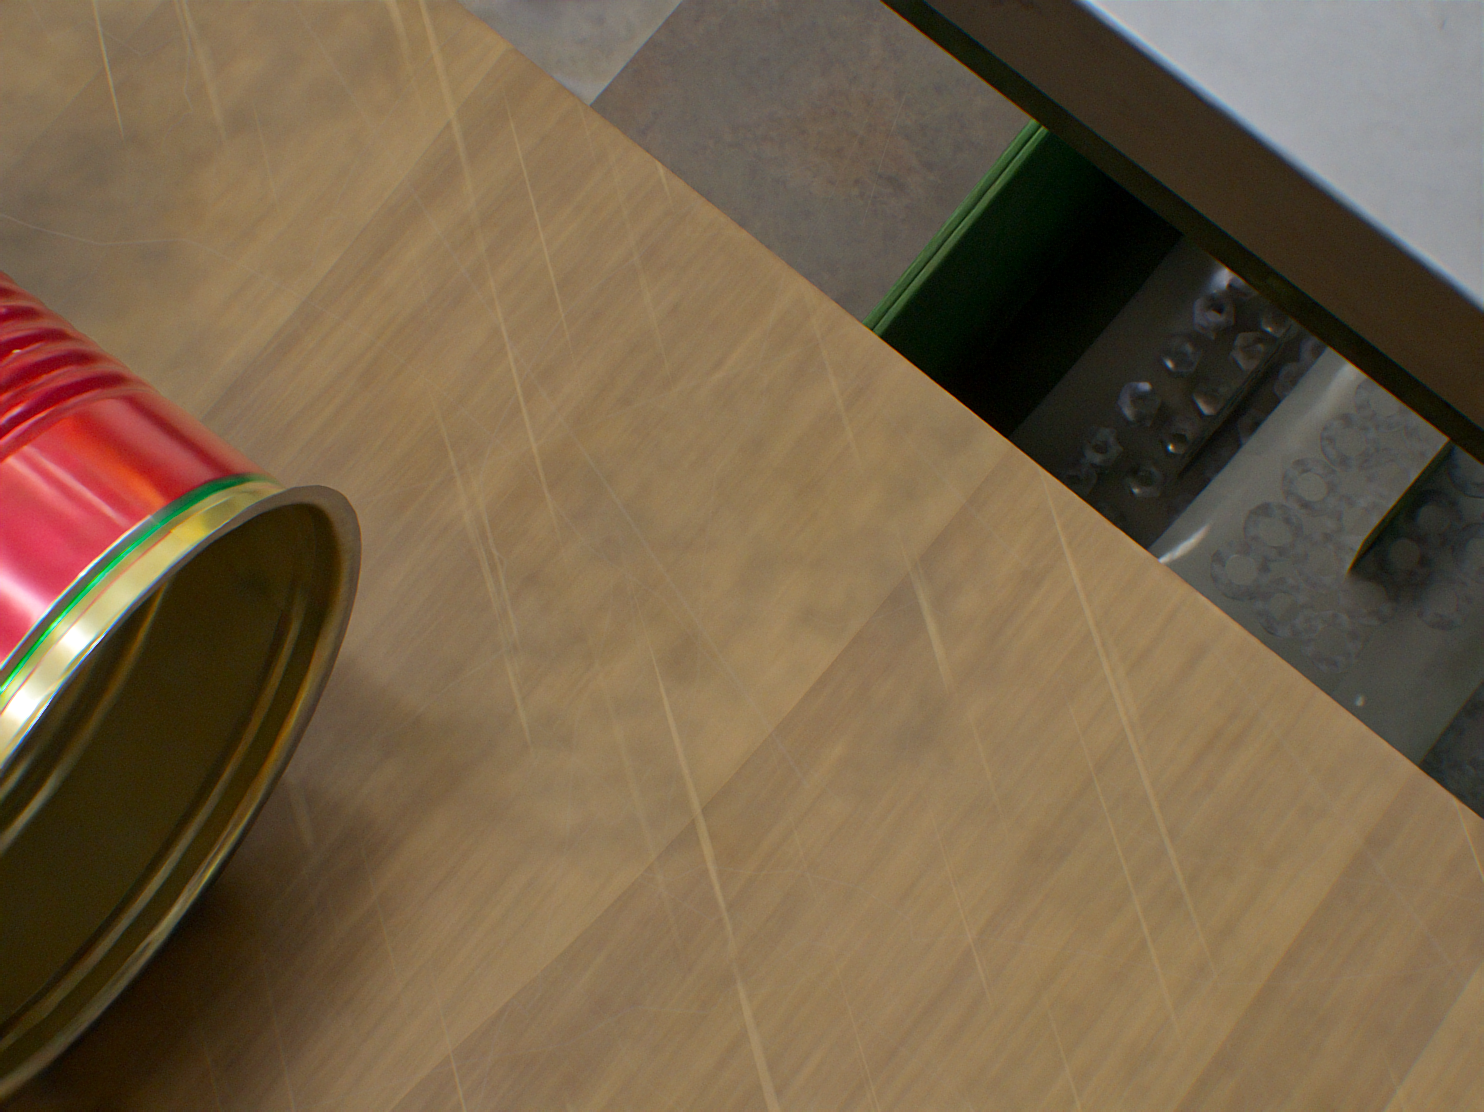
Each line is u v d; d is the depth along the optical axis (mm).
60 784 452
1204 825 460
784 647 467
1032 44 524
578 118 496
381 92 496
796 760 461
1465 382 508
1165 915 455
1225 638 470
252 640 444
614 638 467
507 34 1441
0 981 438
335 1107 442
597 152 494
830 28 1217
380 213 489
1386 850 460
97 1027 441
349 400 478
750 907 454
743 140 1199
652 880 455
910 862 457
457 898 453
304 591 435
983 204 1024
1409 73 503
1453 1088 448
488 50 499
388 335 482
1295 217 507
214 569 443
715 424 479
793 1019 448
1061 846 458
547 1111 443
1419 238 493
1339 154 498
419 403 479
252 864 453
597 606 468
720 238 490
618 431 478
